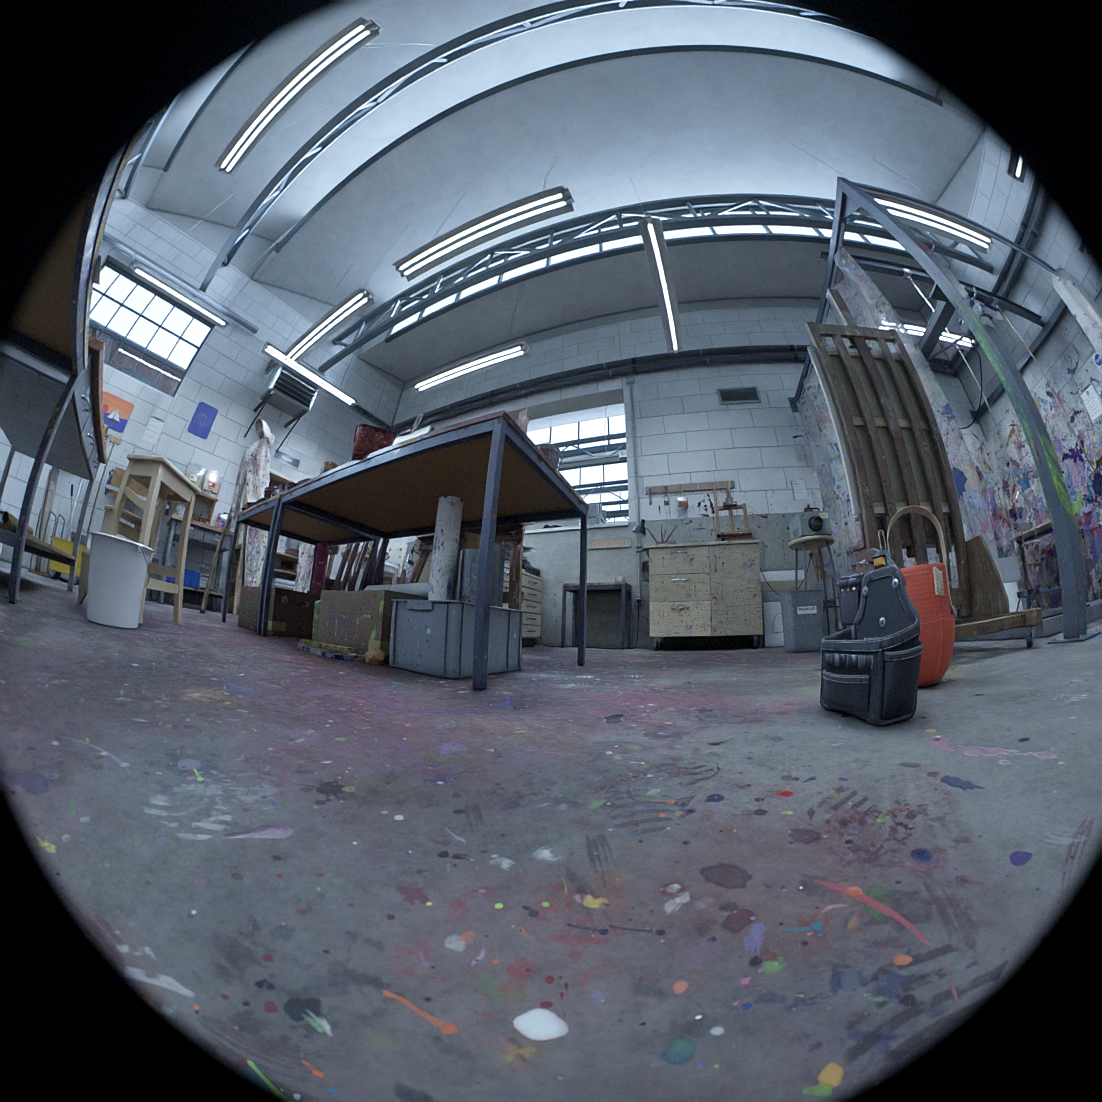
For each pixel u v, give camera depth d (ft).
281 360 8.847
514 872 0.479
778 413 10.146
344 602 3.924
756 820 0.608
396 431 16.646
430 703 1.880
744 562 8.361
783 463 9.838
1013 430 4.549
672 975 0.214
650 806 0.764
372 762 0.901
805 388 8.474
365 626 3.615
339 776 0.742
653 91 3.074
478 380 15.602
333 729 1.117
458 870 0.462
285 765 0.694
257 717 0.978
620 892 0.422
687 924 0.317
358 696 1.761
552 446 4.268
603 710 1.985
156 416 5.483
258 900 0.203
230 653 2.102
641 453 11.734
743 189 7.005
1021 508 4.873
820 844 0.435
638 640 10.530
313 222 6.316
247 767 0.589
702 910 0.344
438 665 2.971
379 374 16.179
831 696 1.396
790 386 10.107
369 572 7.330
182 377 6.268
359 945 0.213
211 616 5.718
